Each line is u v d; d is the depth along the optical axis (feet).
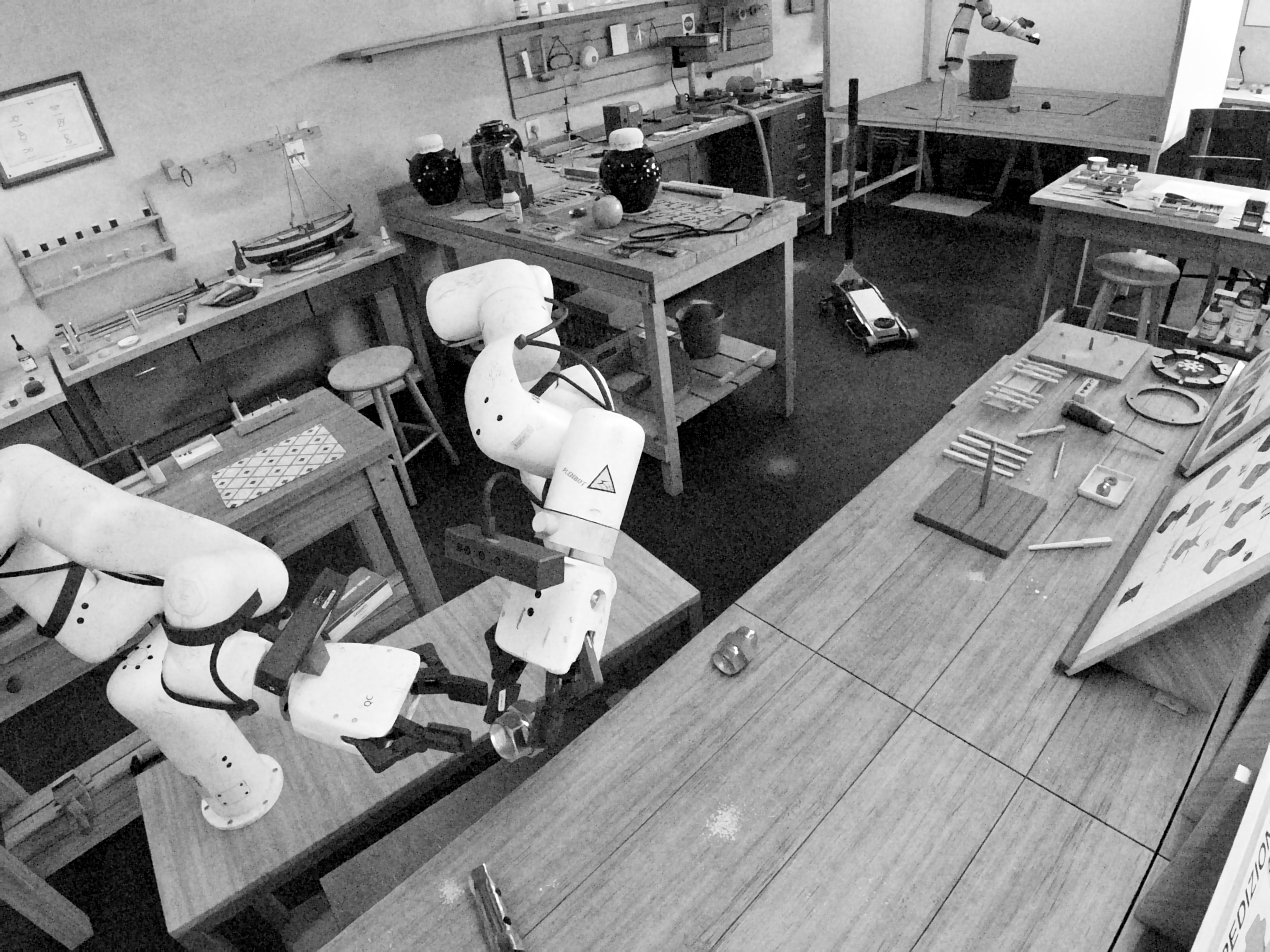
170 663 2.144
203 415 9.807
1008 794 2.616
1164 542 3.233
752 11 14.055
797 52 15.670
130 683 2.760
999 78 13.380
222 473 5.130
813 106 14.165
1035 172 15.701
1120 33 12.872
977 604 3.394
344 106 9.676
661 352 7.575
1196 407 4.485
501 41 10.865
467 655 4.049
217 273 9.306
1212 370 4.822
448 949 2.380
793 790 2.746
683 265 7.156
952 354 10.690
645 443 8.405
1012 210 15.757
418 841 4.568
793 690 3.127
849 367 10.694
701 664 3.300
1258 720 2.075
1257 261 7.191
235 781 3.204
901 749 2.831
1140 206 7.838
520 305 2.727
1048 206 8.412
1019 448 4.310
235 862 3.127
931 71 15.863
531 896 2.512
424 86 10.353
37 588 2.588
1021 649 3.149
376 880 4.369
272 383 10.354
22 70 7.044
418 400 8.969
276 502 4.802
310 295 8.769
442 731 2.123
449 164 9.610
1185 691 2.790
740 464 9.009
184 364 8.002
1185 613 2.457
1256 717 2.076
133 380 7.669
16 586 2.558
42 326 8.064
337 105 9.607
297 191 8.857
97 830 4.944
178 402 9.510
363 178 10.233
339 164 9.923
